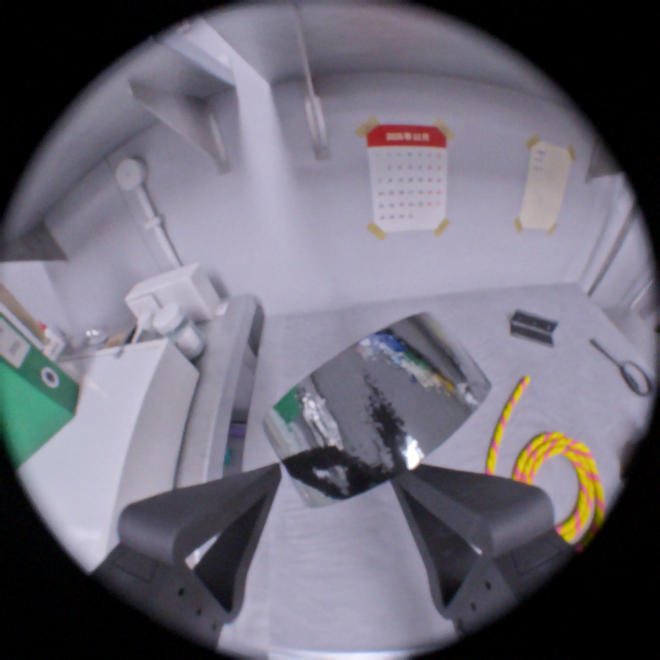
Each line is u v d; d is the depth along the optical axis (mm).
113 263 419
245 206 375
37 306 472
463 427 275
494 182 317
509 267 462
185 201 350
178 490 51
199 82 153
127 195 310
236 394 876
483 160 290
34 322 527
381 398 75
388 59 150
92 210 307
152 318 387
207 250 434
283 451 92
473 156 288
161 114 141
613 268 402
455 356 86
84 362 276
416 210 383
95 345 461
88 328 582
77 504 109
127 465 152
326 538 209
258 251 446
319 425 80
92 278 437
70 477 130
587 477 145
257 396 374
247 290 516
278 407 92
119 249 395
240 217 390
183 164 296
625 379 200
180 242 412
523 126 216
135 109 141
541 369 294
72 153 136
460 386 76
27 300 442
